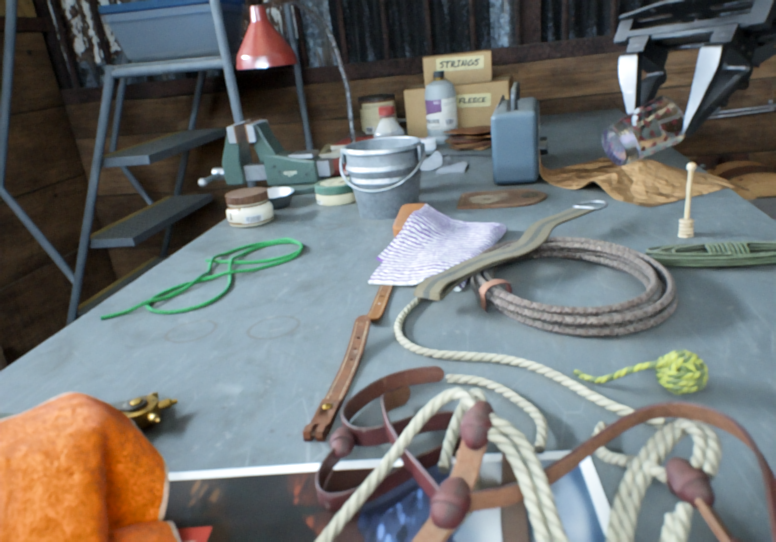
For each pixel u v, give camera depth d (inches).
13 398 26.61
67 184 102.15
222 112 98.72
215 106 98.54
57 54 101.37
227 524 18.07
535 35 89.46
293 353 27.67
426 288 29.52
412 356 26.26
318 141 98.00
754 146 88.80
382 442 20.51
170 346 29.74
